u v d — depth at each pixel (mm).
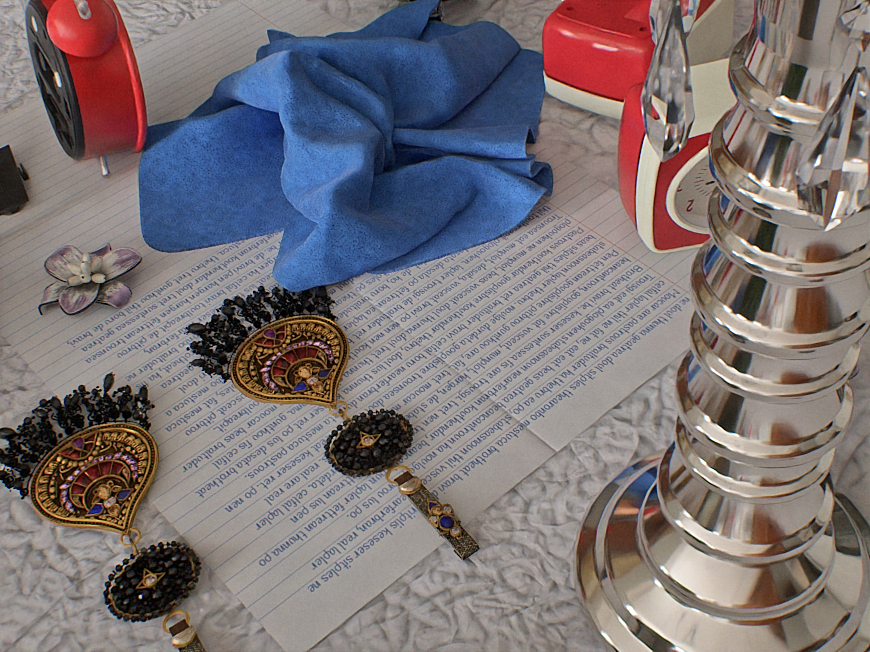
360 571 511
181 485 548
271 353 597
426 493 531
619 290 612
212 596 508
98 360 604
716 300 367
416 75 697
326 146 638
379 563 513
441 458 548
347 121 657
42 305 624
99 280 625
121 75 648
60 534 535
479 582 504
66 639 499
